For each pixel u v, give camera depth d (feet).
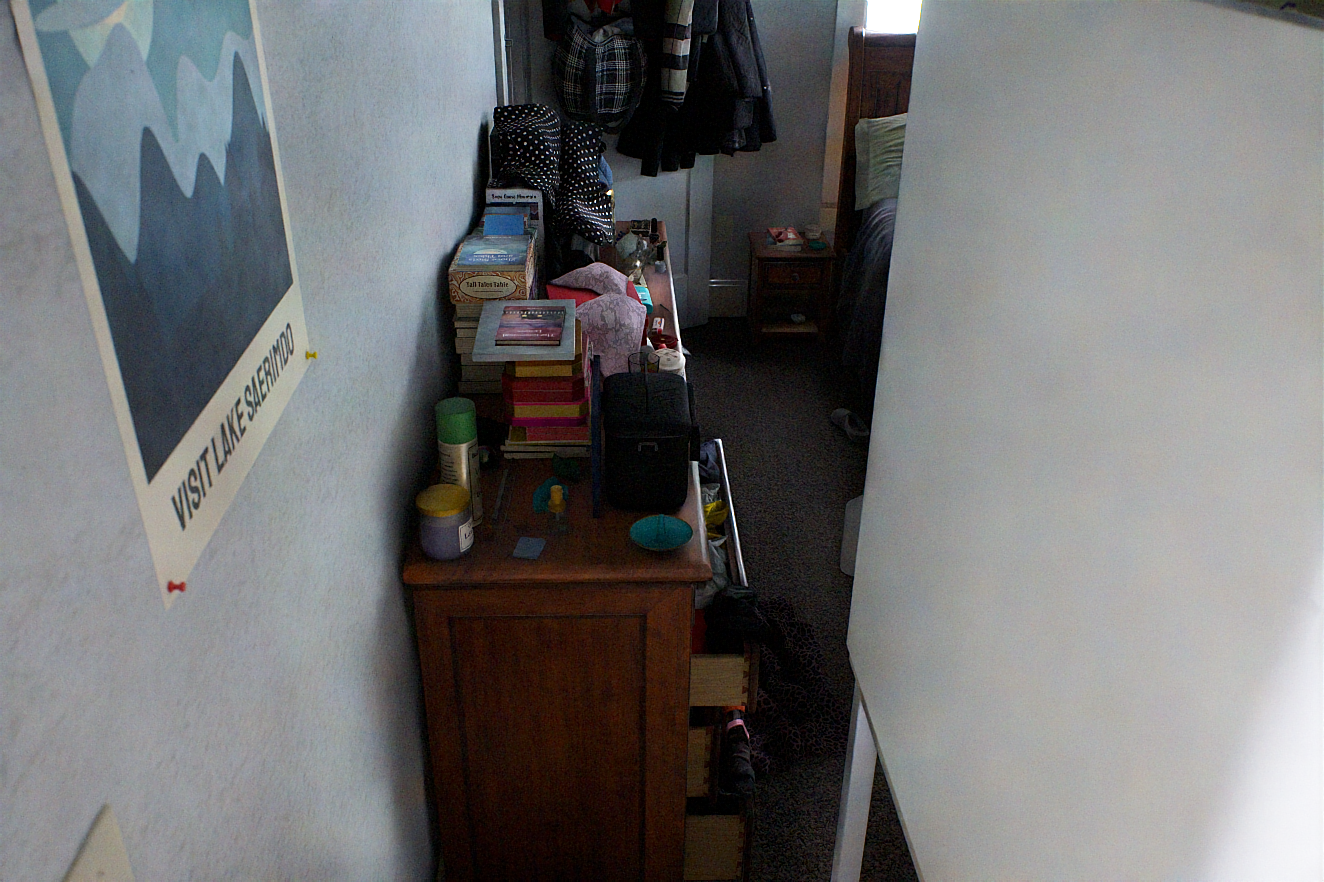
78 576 2.268
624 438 5.605
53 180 2.177
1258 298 1.894
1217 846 2.050
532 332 6.182
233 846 3.163
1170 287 2.183
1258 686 1.913
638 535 5.572
